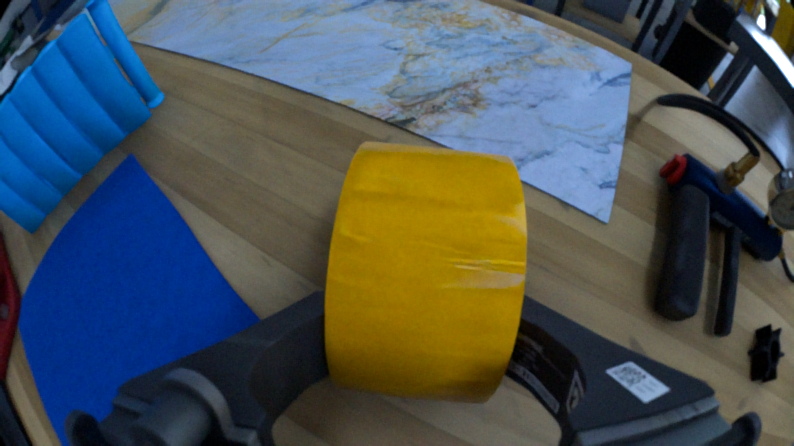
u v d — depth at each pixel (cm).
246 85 29.8
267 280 21.6
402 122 26.7
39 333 18.6
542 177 24.4
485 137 26.0
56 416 15.6
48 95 17.8
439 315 10.1
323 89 28.6
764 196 24.3
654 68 31.9
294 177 25.0
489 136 26.1
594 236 22.6
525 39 32.1
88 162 25.6
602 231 22.8
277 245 22.6
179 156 26.3
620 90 29.1
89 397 17.0
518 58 30.5
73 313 19.8
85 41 17.8
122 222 23.4
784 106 178.7
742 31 49.6
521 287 10.0
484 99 27.9
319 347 11.3
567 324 9.9
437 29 32.6
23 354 17.6
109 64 21.4
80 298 20.4
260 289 21.3
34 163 19.8
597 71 30.2
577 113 27.4
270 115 27.8
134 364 18.6
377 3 35.2
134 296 20.7
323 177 24.9
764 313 18.9
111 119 25.5
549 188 24.0
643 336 19.4
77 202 24.7
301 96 28.7
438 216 10.6
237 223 23.4
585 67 30.4
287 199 24.2
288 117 27.6
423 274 10.1
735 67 64.3
